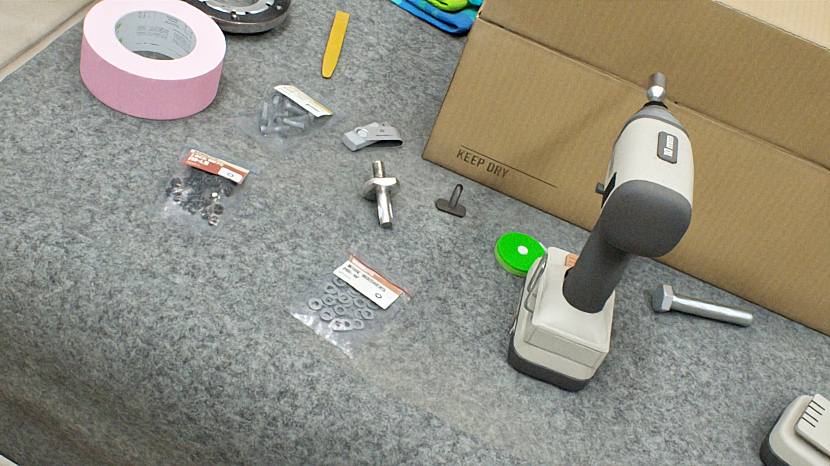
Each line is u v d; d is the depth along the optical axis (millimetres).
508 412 881
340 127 1073
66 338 861
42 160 924
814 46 874
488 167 1059
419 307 934
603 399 922
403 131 1098
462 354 911
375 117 1101
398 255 971
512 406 887
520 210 1066
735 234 1024
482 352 919
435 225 1014
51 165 923
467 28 1247
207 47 1020
